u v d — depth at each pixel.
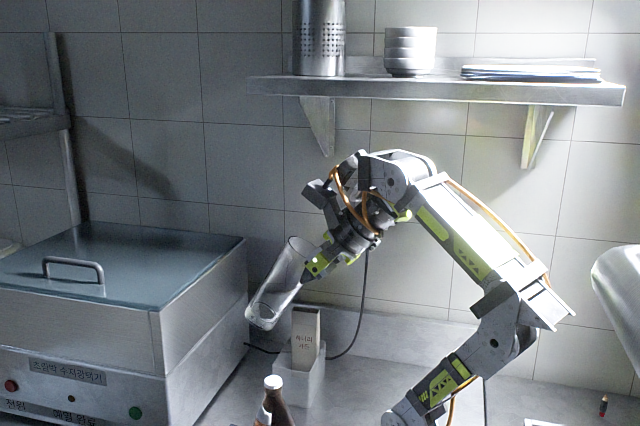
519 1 0.965
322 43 0.920
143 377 0.904
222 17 1.128
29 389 0.995
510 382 1.168
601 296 0.219
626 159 0.994
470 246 0.636
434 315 1.200
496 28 0.988
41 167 1.384
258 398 1.107
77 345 0.925
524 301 0.602
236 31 1.128
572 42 0.961
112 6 1.190
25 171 1.403
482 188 1.085
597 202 1.031
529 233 1.086
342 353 1.228
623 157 0.995
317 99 1.022
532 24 0.970
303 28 0.919
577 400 1.109
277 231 1.247
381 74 1.036
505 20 0.980
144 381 0.906
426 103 1.065
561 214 1.057
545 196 1.055
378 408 1.079
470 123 1.053
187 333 0.950
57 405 0.987
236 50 1.141
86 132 1.312
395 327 1.211
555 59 0.964
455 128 1.064
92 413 0.967
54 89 1.257
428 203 0.670
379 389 1.139
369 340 1.241
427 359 1.213
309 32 0.916
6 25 1.283
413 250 1.167
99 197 1.361
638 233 1.028
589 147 1.006
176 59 1.186
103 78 1.253
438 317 1.199
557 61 0.964
